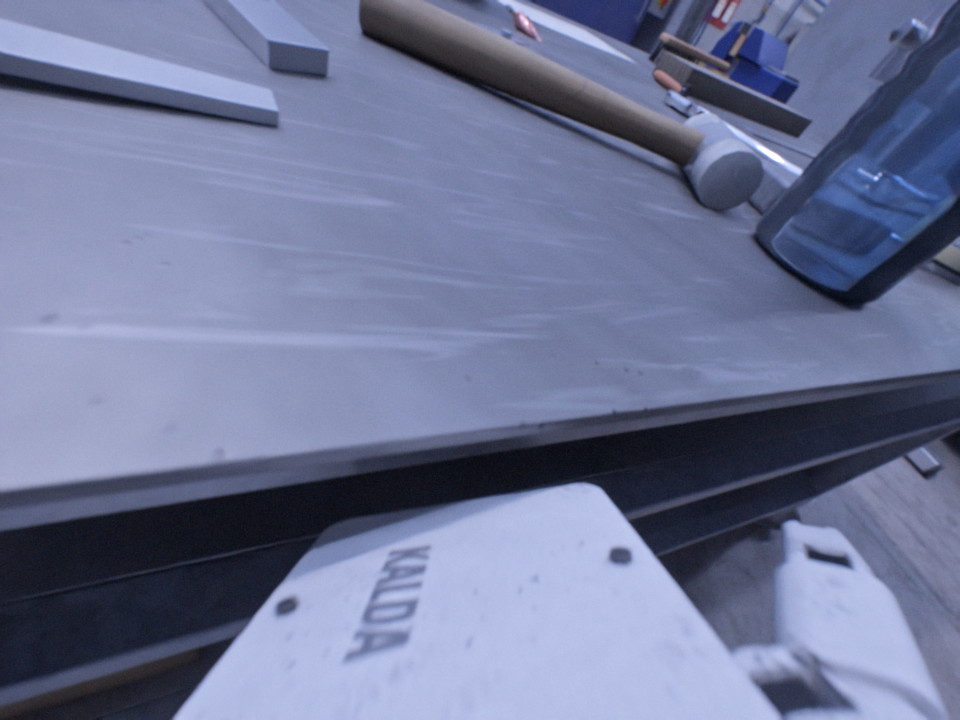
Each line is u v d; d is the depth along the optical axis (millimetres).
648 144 313
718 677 52
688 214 270
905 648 63
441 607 74
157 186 116
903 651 62
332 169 155
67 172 108
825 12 2217
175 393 79
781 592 80
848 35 2104
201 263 103
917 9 1855
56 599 214
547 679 56
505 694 54
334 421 87
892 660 60
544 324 135
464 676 58
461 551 92
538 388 114
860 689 58
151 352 83
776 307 214
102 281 90
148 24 185
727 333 175
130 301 89
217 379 84
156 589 229
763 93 1167
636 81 653
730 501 1070
